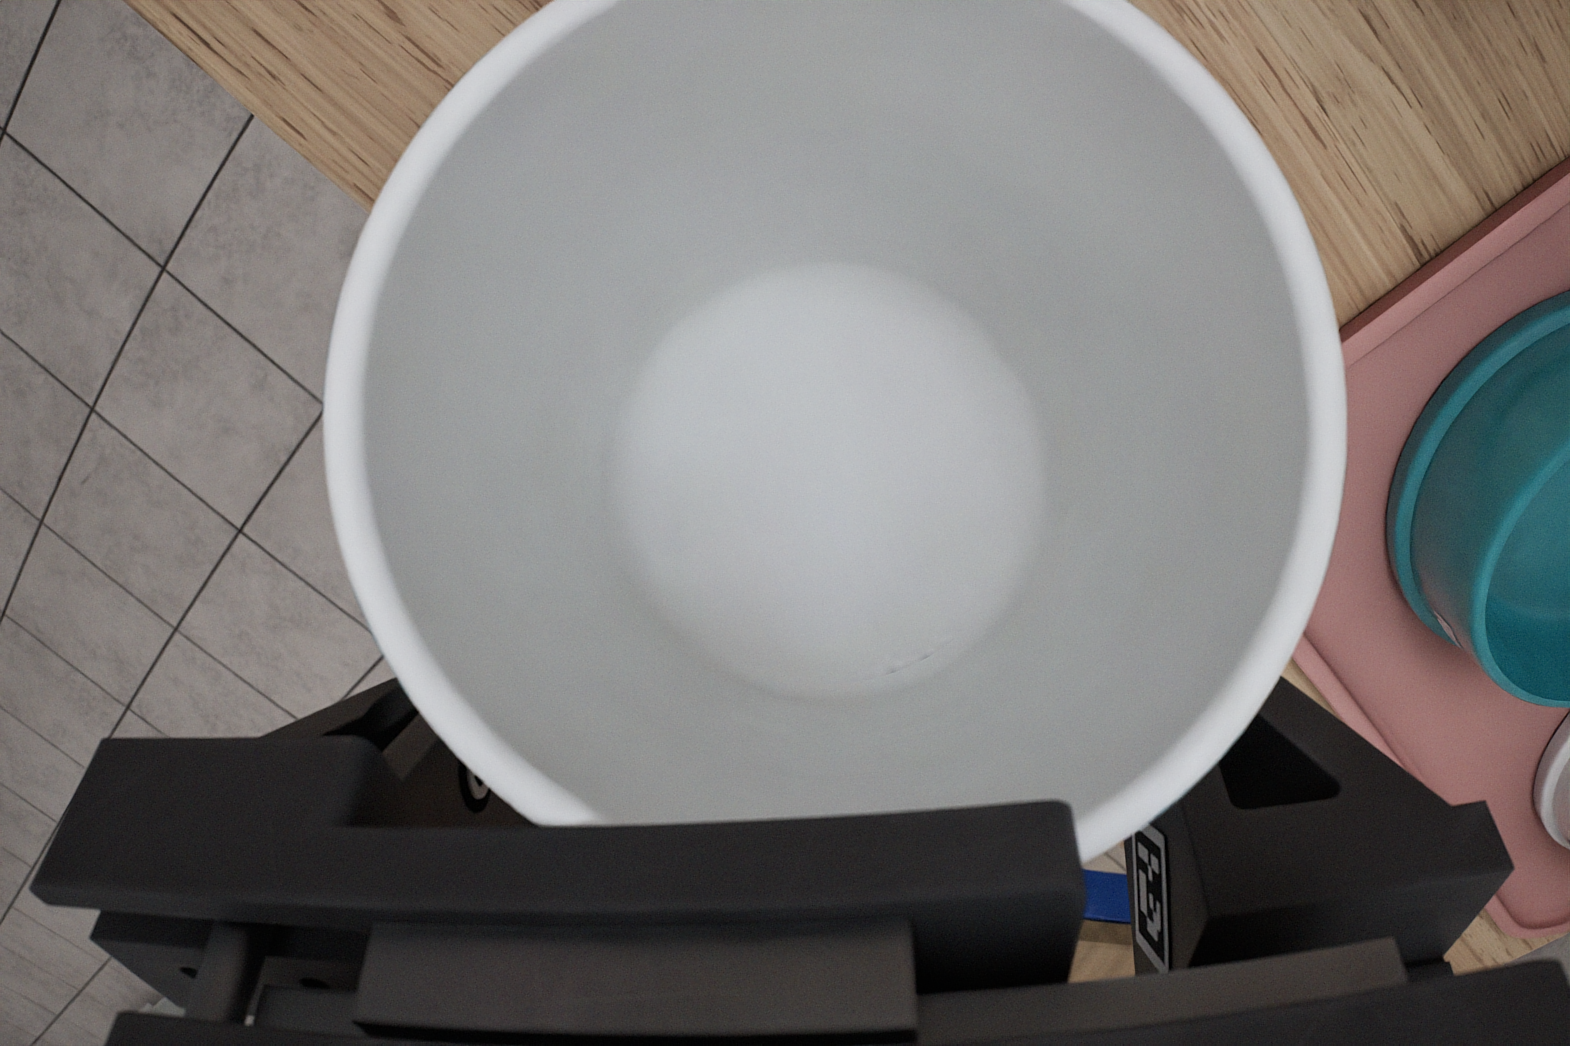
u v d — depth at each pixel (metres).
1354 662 0.296
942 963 0.073
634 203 0.115
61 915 2.212
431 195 0.078
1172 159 0.085
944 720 0.125
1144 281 0.103
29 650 1.641
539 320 0.113
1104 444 0.130
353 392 0.076
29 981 2.480
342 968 0.078
